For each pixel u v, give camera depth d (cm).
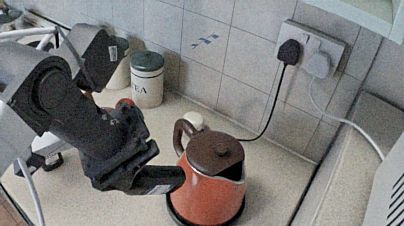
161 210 66.9
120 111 38.4
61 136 29.7
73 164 74.1
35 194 31.9
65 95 24.4
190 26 82.1
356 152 45.6
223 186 54.6
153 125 87.8
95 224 62.2
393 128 51.3
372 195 35.8
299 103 74.3
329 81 66.0
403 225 20.5
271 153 83.3
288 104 76.5
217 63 83.6
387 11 30.3
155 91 89.4
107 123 33.3
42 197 65.3
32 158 30.4
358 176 41.7
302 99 73.1
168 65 95.9
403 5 24.4
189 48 86.7
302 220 49.9
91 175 35.1
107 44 30.9
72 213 63.5
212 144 58.0
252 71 77.9
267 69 74.8
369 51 56.2
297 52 61.1
